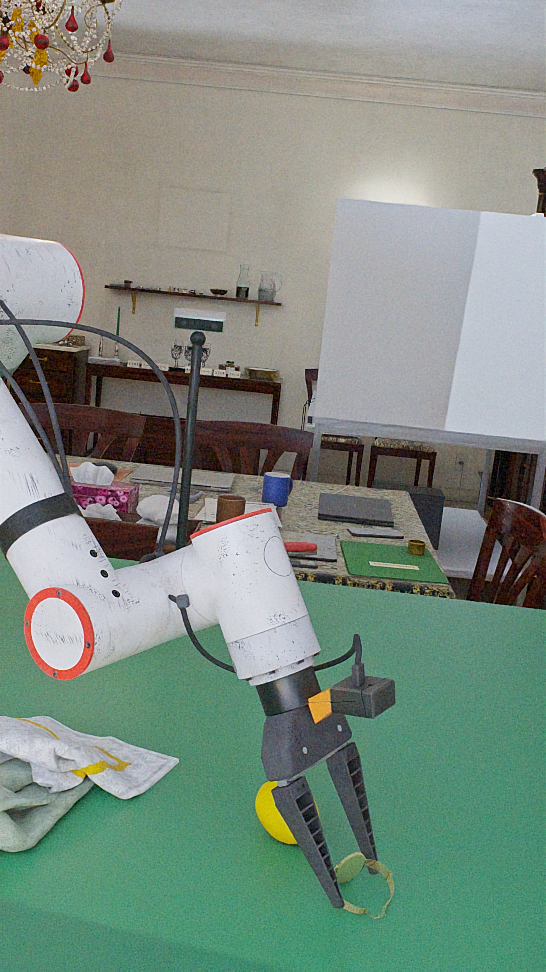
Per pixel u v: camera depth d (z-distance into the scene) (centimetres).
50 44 689.7
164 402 743.6
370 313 435.5
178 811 96.1
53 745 94.9
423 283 431.6
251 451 372.2
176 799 98.4
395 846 93.8
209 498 293.7
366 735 117.5
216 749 110.0
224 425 370.9
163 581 88.7
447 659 146.3
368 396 442.3
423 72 661.9
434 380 439.1
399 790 104.8
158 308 730.7
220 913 81.0
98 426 371.7
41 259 103.6
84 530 85.8
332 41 607.1
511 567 254.2
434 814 100.5
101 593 82.4
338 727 88.0
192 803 97.9
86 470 261.6
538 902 87.0
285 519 280.7
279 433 373.4
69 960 73.6
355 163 704.4
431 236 427.8
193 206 715.7
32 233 725.2
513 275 428.5
